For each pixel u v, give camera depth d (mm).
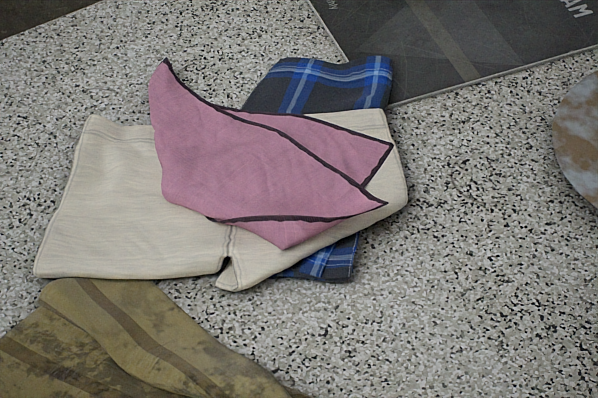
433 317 894
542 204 966
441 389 852
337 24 1113
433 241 942
